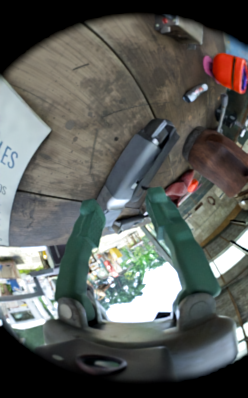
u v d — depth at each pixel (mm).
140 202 302
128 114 78
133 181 118
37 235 100
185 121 131
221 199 3073
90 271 1194
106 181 133
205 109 120
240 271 791
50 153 58
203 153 157
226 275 1036
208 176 187
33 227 86
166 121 89
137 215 389
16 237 57
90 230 64
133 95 60
